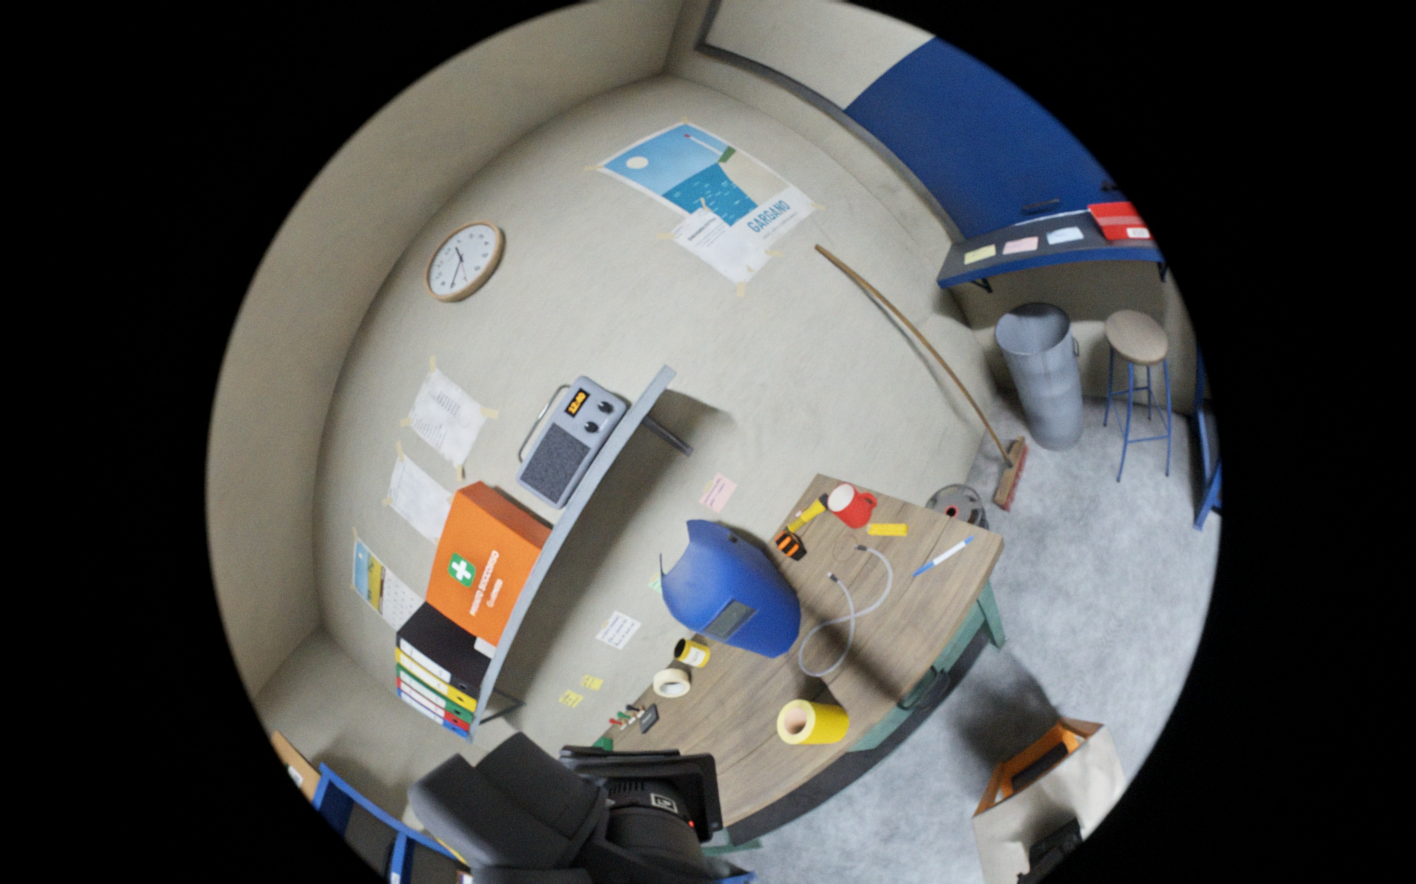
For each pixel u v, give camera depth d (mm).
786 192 695
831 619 584
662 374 518
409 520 641
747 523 945
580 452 611
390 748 404
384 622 647
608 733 981
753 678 649
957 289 920
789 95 381
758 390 855
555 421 584
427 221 377
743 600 580
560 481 609
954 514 1016
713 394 826
